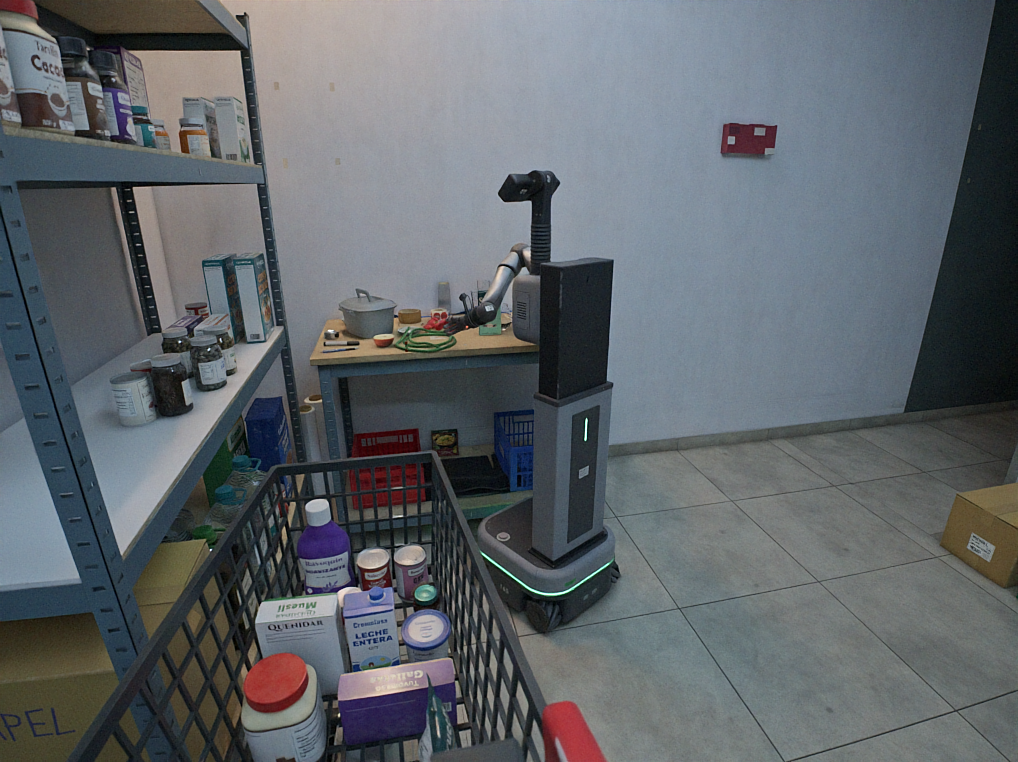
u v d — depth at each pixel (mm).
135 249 1903
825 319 3052
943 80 2711
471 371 2708
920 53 2635
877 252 2977
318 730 880
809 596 1988
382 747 926
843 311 3060
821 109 2628
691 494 2673
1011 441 3186
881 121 2717
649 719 1527
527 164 2431
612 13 2288
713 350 2962
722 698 1587
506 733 726
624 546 2289
